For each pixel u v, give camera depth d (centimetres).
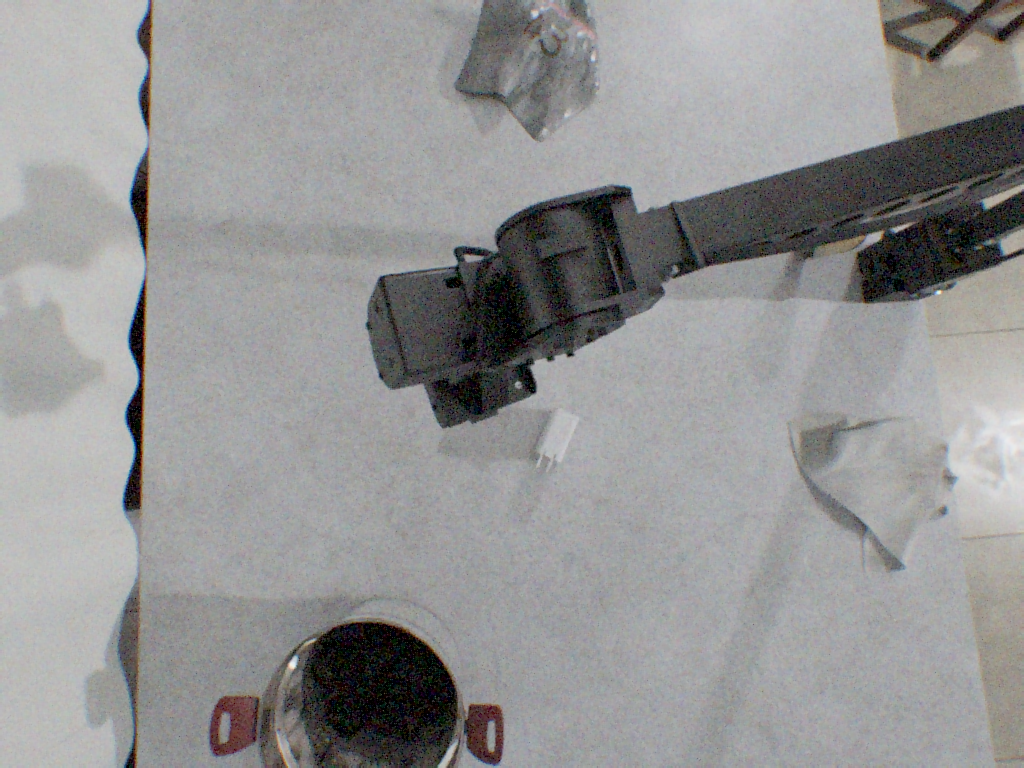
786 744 73.1
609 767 72.6
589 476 77.2
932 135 27.8
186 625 74.5
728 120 83.8
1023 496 152.3
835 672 74.2
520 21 80.6
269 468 77.1
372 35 85.2
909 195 27.5
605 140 83.3
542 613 74.9
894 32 169.3
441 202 82.0
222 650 74.1
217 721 59.1
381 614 65.0
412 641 74.1
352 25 85.4
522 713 73.4
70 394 67.8
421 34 85.3
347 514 76.4
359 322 79.7
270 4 85.8
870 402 78.7
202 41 84.9
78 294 69.6
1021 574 149.8
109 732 68.9
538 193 82.2
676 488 77.1
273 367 78.8
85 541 67.3
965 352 157.2
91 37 74.1
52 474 64.0
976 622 148.2
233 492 76.7
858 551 76.2
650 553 76.0
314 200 81.9
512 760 72.6
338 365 78.9
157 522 76.1
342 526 76.2
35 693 61.1
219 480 76.8
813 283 80.8
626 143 83.3
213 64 84.5
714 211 27.6
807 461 77.3
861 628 74.9
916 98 166.6
